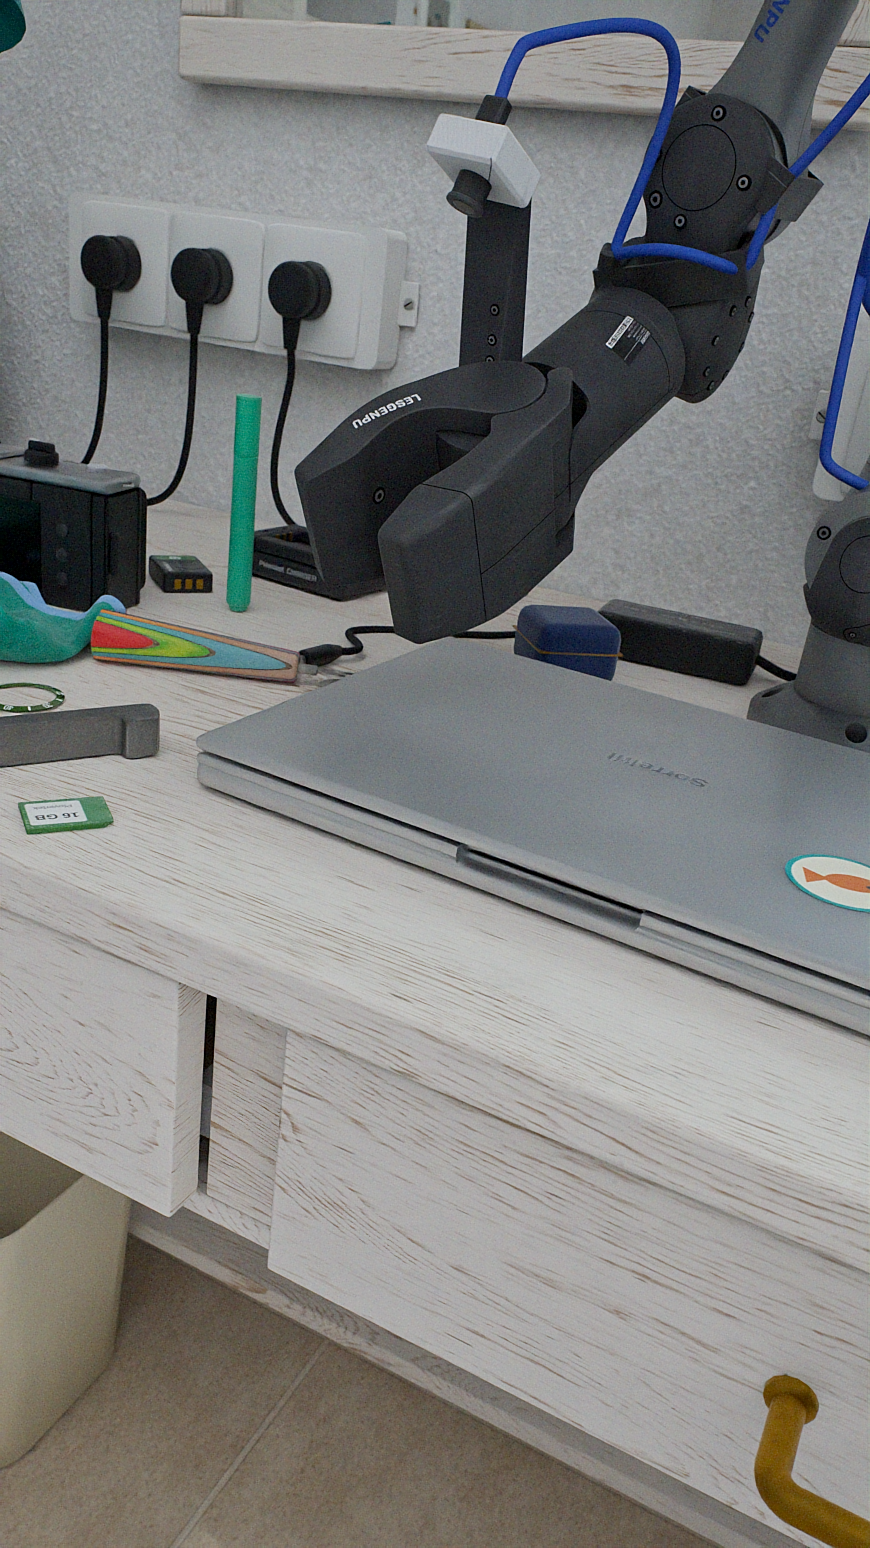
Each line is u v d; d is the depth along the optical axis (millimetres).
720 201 567
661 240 591
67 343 1011
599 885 403
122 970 419
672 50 537
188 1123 443
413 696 549
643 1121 331
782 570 804
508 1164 367
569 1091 339
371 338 850
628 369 568
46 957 435
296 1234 421
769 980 382
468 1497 1014
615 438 574
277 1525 972
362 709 525
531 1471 1043
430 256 845
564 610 680
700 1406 363
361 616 749
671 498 822
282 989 377
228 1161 454
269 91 860
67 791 470
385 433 527
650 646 716
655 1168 334
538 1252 373
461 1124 371
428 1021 357
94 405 1019
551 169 789
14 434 1069
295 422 936
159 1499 980
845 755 546
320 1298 1008
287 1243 425
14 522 675
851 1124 335
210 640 604
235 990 387
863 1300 325
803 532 790
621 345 569
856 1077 356
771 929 384
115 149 932
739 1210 326
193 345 888
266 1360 1114
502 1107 352
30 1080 463
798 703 623
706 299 590
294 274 824
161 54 889
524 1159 364
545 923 419
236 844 446
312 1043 388
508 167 484
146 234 902
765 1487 317
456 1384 946
